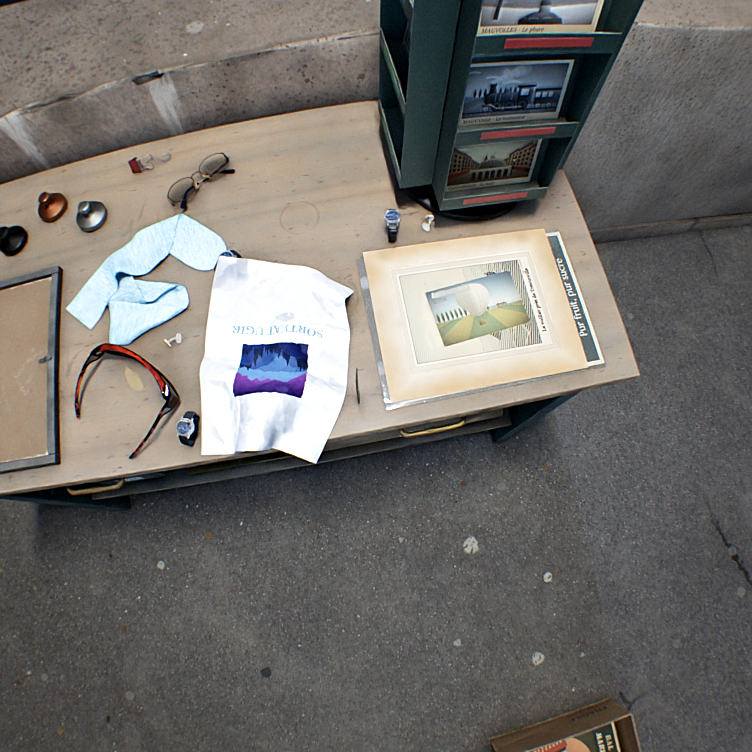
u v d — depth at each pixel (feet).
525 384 2.362
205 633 4.175
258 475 4.626
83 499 3.666
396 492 4.596
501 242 2.571
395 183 2.697
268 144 2.780
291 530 4.480
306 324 2.412
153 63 2.432
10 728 3.807
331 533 4.478
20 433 2.224
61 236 2.597
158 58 2.444
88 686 3.969
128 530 4.438
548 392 2.351
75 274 2.522
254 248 2.567
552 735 3.630
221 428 2.277
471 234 2.604
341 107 2.871
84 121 2.571
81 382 2.339
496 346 2.402
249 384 2.272
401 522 4.515
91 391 2.326
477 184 2.404
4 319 2.409
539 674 4.091
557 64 1.752
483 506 4.562
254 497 4.564
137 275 2.492
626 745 3.709
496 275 2.508
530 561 4.409
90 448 2.241
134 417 2.291
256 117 2.921
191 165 2.736
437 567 4.394
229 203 2.653
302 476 4.630
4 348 2.359
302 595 4.305
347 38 2.520
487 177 2.370
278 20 2.527
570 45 1.501
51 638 4.088
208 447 2.244
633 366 2.395
